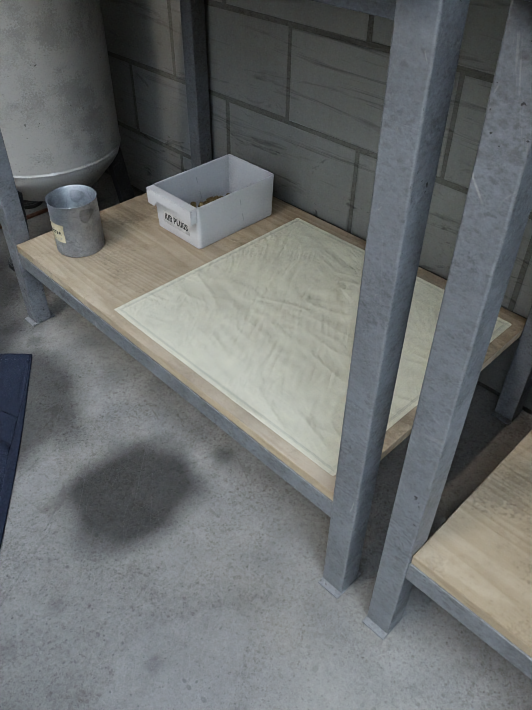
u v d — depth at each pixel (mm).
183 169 1780
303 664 913
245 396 1015
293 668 909
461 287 546
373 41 1153
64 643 934
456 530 831
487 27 993
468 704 872
